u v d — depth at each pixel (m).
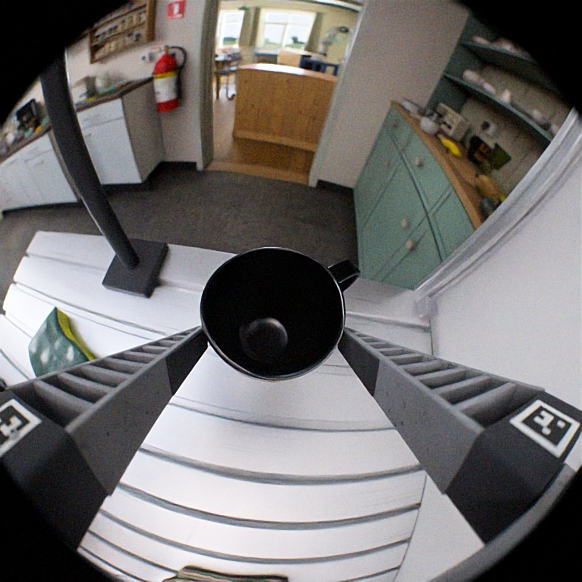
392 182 0.959
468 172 0.563
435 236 0.611
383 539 0.114
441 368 0.072
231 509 0.121
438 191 0.599
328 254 1.411
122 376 0.052
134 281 0.179
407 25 0.413
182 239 1.280
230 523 0.114
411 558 0.089
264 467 0.145
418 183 0.719
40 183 0.818
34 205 1.086
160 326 0.179
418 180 0.725
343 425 0.181
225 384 0.170
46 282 0.161
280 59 2.815
